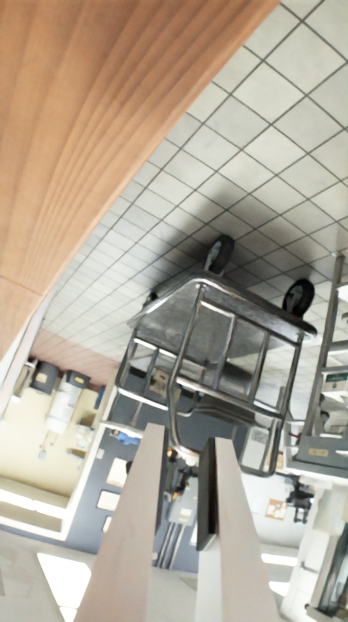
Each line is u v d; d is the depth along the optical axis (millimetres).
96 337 4312
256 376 1607
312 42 817
